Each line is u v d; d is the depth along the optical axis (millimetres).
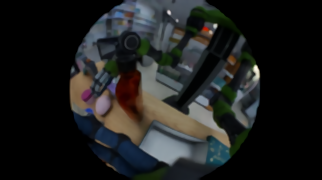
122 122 181
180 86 1407
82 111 76
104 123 152
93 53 772
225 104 172
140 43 183
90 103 164
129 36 139
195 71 610
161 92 1479
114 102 220
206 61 480
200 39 916
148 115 228
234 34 197
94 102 182
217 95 245
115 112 195
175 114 258
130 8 858
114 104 215
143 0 915
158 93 1436
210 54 427
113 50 1131
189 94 767
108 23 780
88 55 680
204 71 528
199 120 1173
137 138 162
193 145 173
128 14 963
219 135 210
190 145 172
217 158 111
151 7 1400
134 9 1000
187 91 782
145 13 1465
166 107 273
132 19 1241
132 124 188
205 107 1422
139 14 1336
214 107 209
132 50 183
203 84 575
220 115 147
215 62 416
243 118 1490
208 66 480
